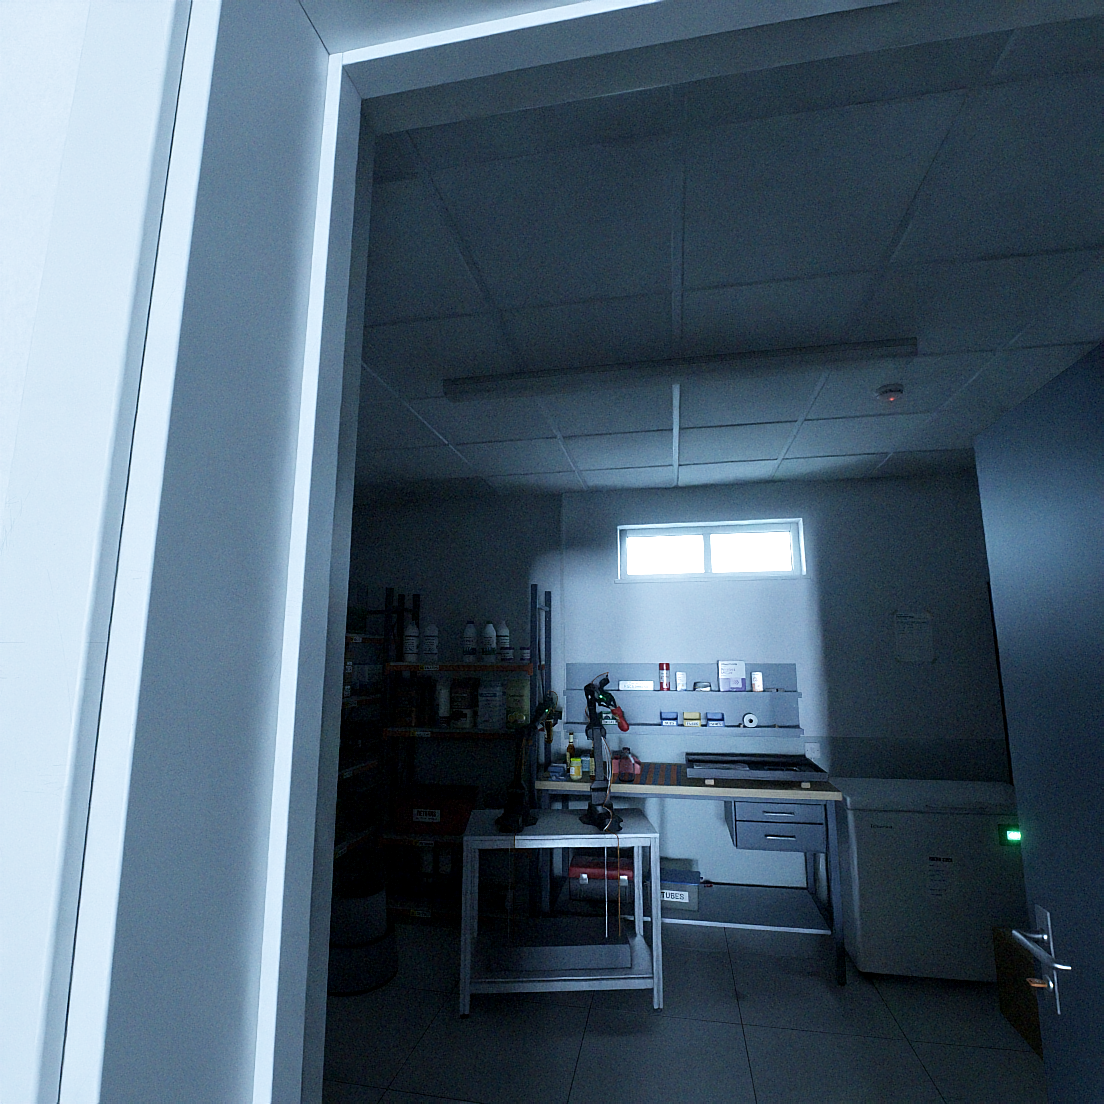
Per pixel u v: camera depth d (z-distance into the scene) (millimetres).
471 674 4172
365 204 560
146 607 312
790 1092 2160
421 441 3230
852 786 3288
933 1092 2148
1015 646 1237
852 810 3036
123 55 364
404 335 2158
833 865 2958
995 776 3473
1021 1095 2124
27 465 325
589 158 1386
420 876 3616
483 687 3743
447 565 4338
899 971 2872
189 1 377
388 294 1912
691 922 3118
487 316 2038
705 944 3298
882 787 3257
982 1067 2277
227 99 381
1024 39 1104
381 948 2906
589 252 1714
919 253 1711
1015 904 2827
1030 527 1172
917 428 3060
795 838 2995
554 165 1406
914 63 1155
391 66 500
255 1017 379
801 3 450
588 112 1267
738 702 3797
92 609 303
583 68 516
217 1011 348
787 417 2904
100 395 323
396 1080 2228
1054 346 2225
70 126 363
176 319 339
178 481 335
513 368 2410
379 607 4385
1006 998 2576
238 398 385
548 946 2756
